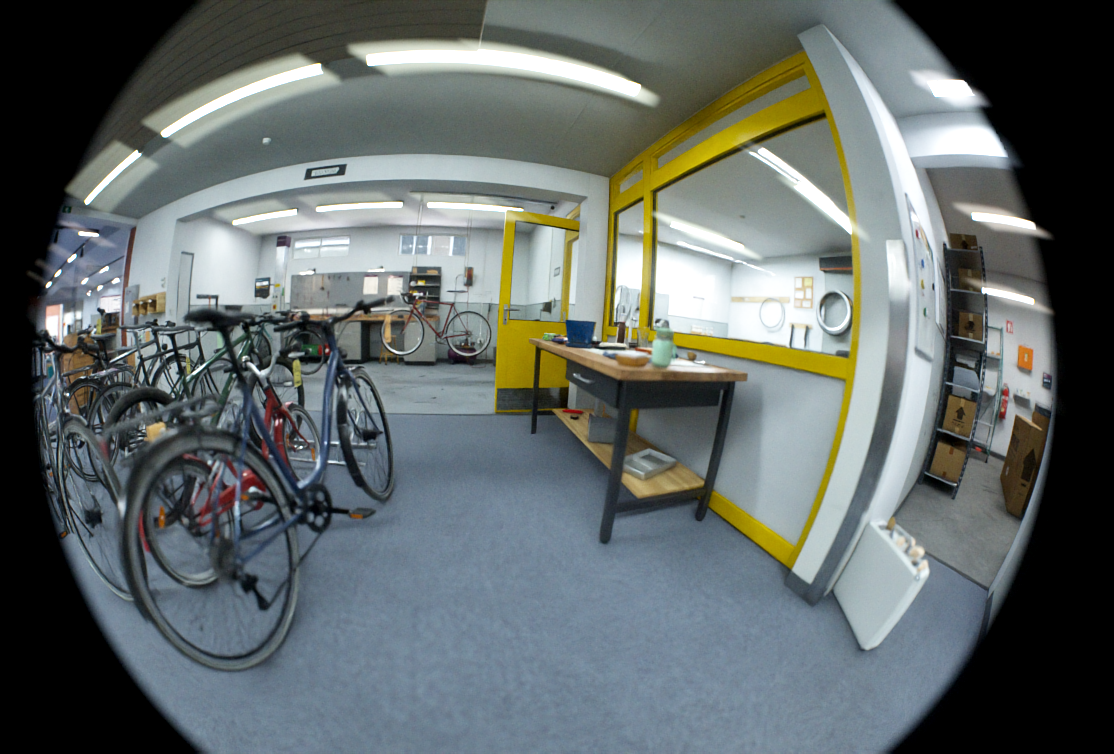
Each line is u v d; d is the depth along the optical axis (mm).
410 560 1081
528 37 999
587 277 2940
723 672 568
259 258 4968
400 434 2420
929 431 1115
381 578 944
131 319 1426
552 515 1529
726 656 628
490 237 6311
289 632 551
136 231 1226
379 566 1005
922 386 739
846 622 549
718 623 780
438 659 652
